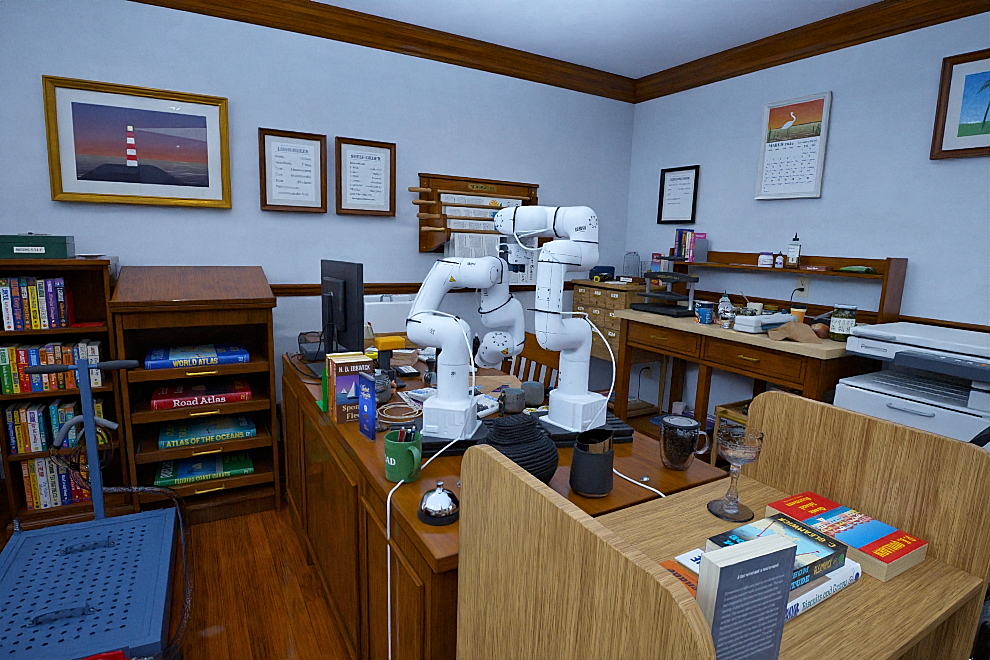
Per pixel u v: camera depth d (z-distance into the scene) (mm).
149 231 2461
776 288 2929
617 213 3857
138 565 1728
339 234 2903
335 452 1487
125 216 2403
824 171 2662
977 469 785
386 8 2619
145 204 2400
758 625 528
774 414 1076
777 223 2901
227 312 2216
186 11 2382
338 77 2762
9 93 2124
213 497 2354
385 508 1107
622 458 1316
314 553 1876
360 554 1317
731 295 3156
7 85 2116
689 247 3203
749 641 527
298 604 1841
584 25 2747
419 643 947
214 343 2617
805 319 2752
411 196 3069
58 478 2208
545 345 1318
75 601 1541
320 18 2621
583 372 1387
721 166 3187
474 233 3025
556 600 588
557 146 3506
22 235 2044
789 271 2664
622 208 3873
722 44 2914
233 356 2284
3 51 2091
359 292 1788
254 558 2094
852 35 2477
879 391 2008
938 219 2251
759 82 2936
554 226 1378
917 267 2332
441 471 1207
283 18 2564
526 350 2171
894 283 2308
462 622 815
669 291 3085
